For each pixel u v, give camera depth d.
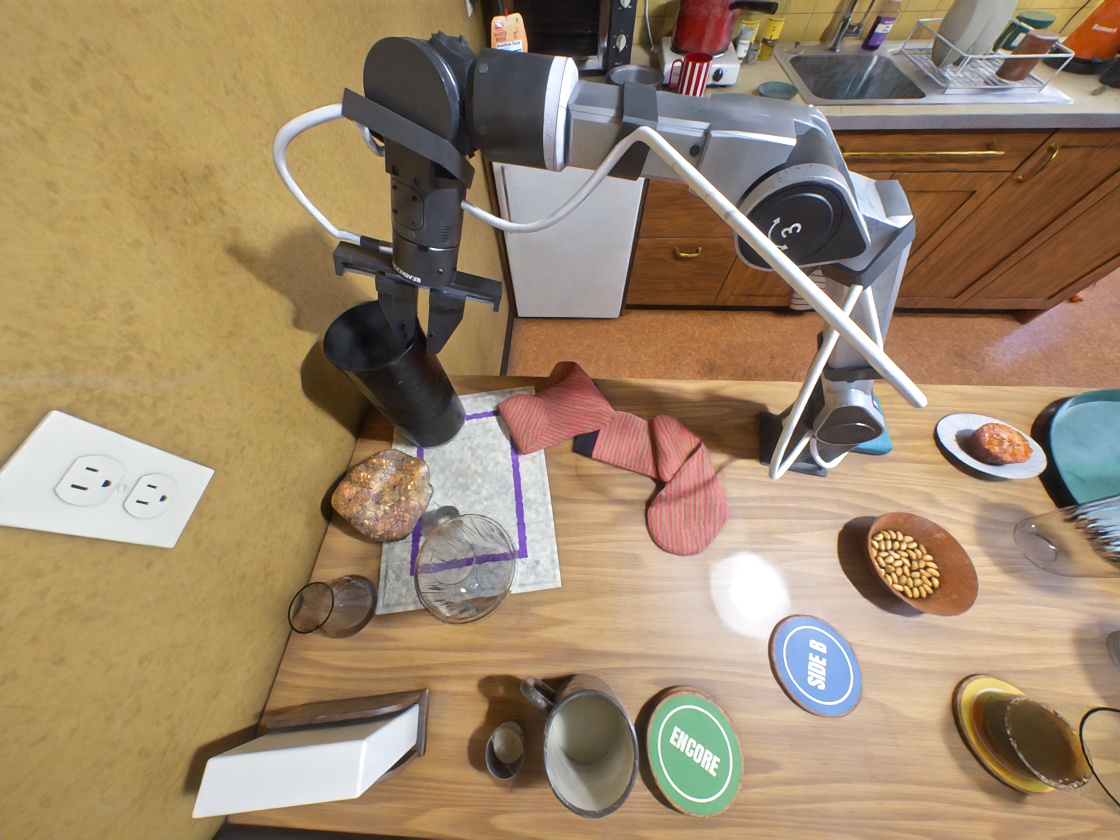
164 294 0.283
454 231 0.291
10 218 0.205
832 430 0.390
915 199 1.288
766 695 0.378
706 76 1.024
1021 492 0.476
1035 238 1.391
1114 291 1.889
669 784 0.333
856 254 0.223
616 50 1.124
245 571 0.360
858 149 1.151
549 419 0.520
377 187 0.580
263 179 0.369
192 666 0.311
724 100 0.217
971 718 0.361
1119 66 1.064
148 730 0.279
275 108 0.381
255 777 0.265
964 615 0.409
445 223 0.279
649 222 1.398
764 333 1.805
